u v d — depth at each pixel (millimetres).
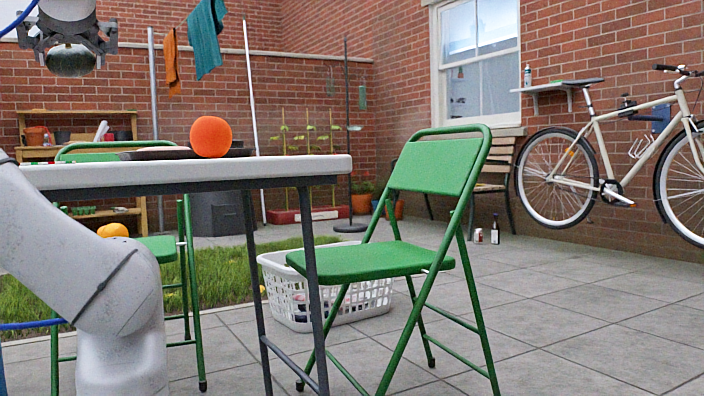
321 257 1329
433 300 2428
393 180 1547
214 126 866
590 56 3497
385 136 5925
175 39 3636
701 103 2869
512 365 1663
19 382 1605
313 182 925
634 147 3263
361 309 2241
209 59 2863
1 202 434
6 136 4295
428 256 1302
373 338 1954
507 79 7139
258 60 5364
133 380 494
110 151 4293
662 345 1765
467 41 4998
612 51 3346
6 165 450
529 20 3946
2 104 4263
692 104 2915
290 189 5643
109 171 726
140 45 4770
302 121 5658
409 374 1625
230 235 4563
